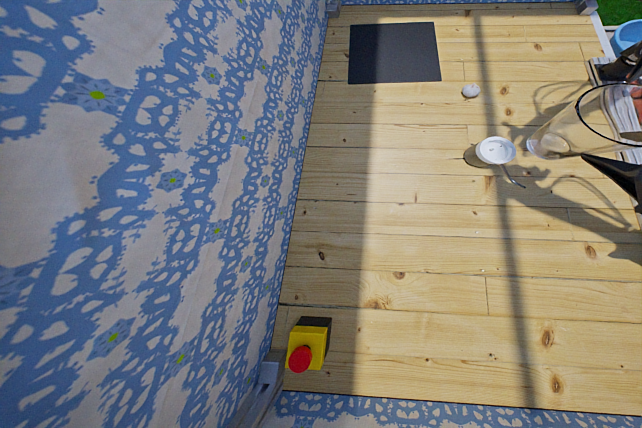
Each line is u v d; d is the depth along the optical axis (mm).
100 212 182
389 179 556
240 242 350
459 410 391
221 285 313
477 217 516
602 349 424
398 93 644
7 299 139
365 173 564
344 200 542
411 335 443
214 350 304
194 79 264
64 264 163
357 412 384
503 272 475
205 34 277
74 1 165
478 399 406
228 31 314
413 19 743
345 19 756
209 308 294
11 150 139
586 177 538
